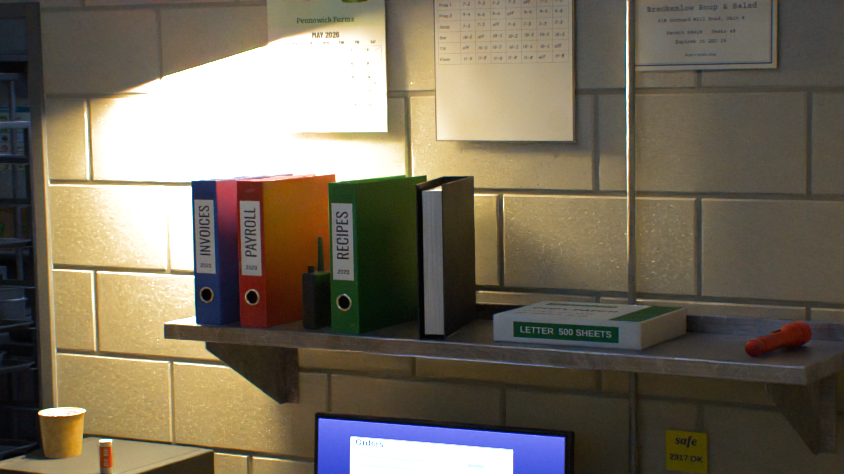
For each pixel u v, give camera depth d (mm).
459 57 3619
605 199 3506
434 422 3562
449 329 3396
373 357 3807
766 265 3360
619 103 3472
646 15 3414
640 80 3444
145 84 4026
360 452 3633
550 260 3577
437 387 3738
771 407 3388
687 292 3443
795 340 3200
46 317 4225
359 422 3632
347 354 3838
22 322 6322
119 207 4100
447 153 3667
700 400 3456
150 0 3996
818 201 3302
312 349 3881
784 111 3314
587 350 3222
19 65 10487
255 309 3580
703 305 3429
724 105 3369
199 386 4040
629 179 3444
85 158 4133
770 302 3367
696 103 3396
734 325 3381
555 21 3507
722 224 3395
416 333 3464
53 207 4194
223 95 3930
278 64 3834
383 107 3718
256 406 3969
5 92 10599
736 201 3377
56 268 4213
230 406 4003
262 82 3872
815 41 3273
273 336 3547
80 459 3951
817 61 3275
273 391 3870
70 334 4209
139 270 4094
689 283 3439
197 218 3627
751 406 3407
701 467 3454
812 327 3308
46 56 4156
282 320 3620
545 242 3579
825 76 3270
